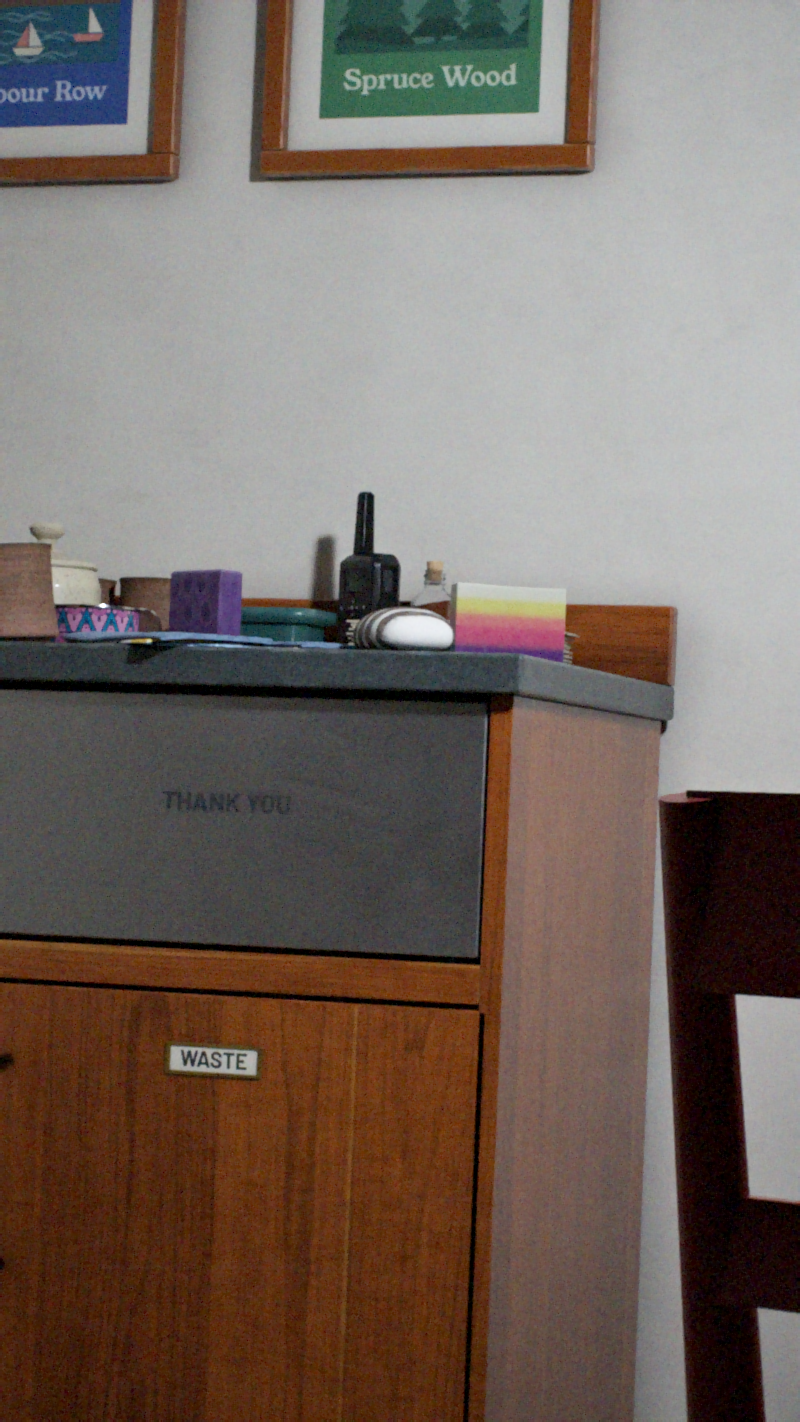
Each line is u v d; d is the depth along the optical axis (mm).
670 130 3112
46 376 3294
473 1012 2641
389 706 2676
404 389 3180
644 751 3021
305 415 3210
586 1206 2883
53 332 3293
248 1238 2689
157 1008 2722
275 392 3220
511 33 3151
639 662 3062
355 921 2677
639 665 3062
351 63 3199
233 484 3229
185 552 3241
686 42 3111
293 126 3214
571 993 2820
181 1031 2714
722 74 3100
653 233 3113
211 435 3238
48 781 2763
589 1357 2906
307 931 2689
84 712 2756
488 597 2781
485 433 3154
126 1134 2725
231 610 2939
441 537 3163
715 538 3083
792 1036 3041
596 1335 2925
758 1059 3049
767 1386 3034
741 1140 1320
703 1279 1321
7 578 2806
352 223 3204
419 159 3161
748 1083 3051
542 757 2721
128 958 2731
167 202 3263
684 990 1308
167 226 3261
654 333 3109
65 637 2816
